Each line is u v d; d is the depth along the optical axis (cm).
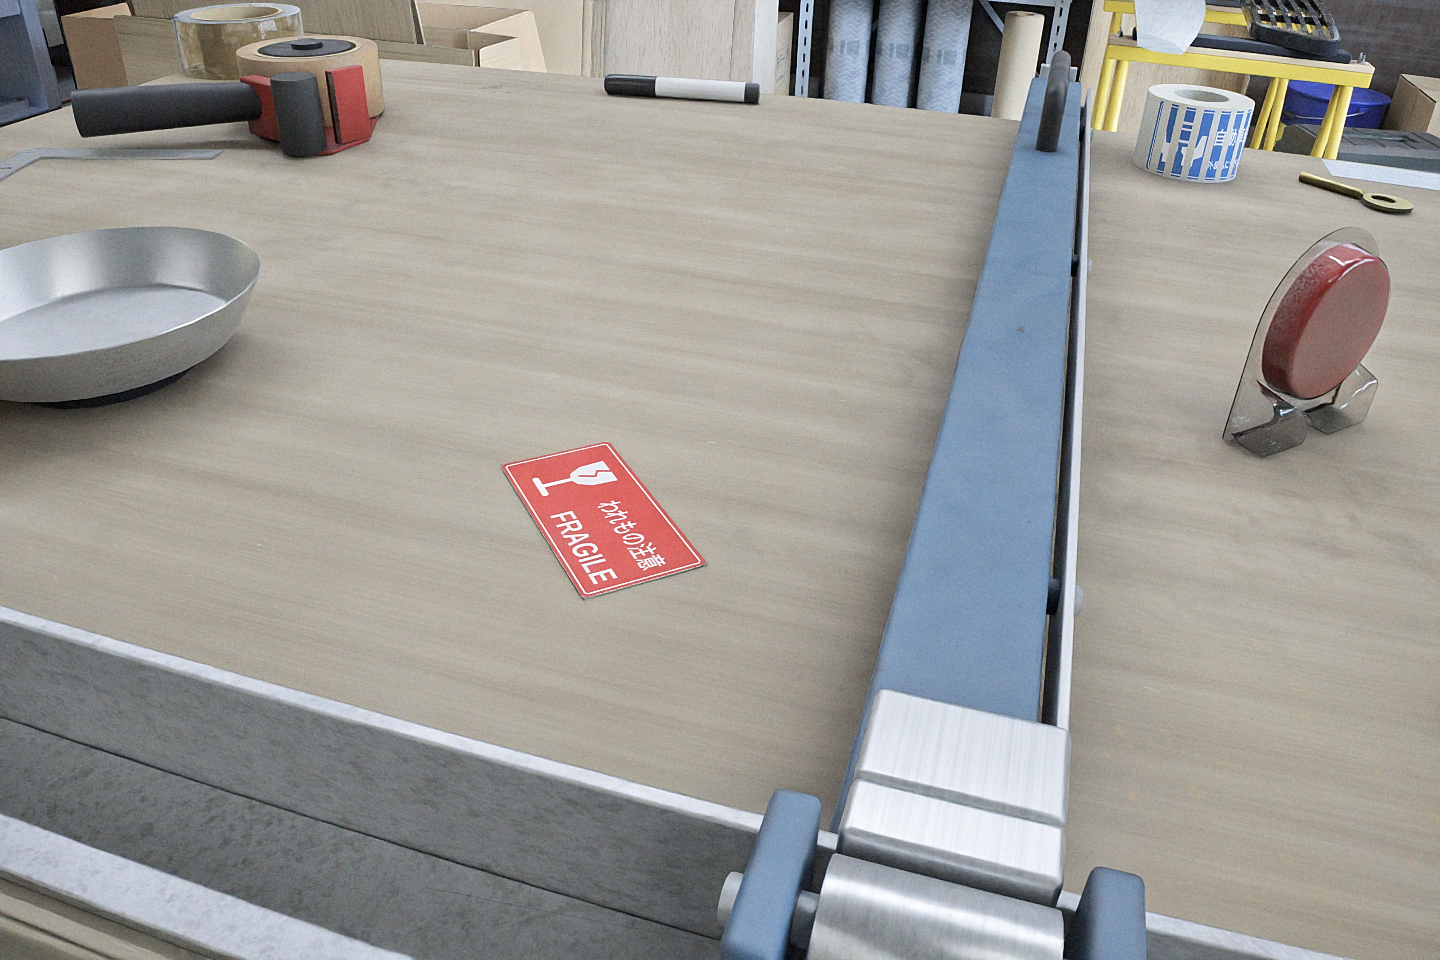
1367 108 303.6
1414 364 52.0
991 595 29.9
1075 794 28.4
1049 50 311.5
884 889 18.6
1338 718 31.0
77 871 24.7
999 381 41.1
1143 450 44.0
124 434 42.7
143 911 23.9
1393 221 71.5
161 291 51.3
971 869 19.4
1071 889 25.9
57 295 50.3
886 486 41.1
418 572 35.8
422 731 23.7
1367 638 34.1
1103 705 31.3
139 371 42.5
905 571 30.8
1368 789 28.7
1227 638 34.0
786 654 32.9
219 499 39.0
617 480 40.7
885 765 21.3
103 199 67.4
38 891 24.6
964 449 36.7
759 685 31.7
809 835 19.6
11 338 46.6
